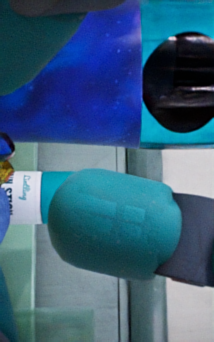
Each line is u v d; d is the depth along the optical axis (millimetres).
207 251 116
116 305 582
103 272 123
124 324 578
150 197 119
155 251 116
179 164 614
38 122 292
